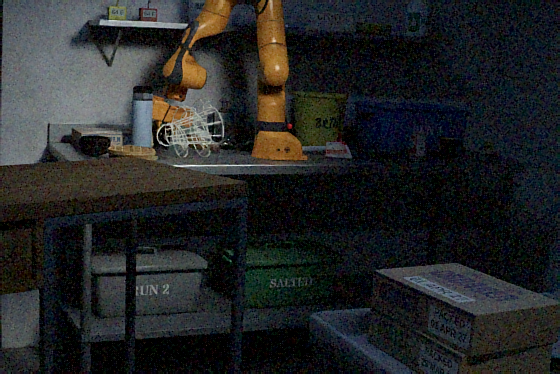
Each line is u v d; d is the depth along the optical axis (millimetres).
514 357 1455
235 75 3970
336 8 4101
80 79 3713
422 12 4074
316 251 3865
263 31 3456
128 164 2466
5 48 3573
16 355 3714
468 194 4547
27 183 2084
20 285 1866
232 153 3647
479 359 1424
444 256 4554
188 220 3999
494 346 1422
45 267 1903
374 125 3961
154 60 3820
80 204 1942
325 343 1635
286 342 4103
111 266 3429
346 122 4216
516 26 4359
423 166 3643
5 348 3775
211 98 3946
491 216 4587
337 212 4277
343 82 4176
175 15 3822
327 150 3678
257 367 3766
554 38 4104
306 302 3788
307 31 3806
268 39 3453
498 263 3925
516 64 4370
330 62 4134
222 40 3920
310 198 4210
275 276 3706
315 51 4097
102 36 3718
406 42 4268
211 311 3631
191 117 3658
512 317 1429
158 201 2087
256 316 3599
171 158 3407
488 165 3765
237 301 2306
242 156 3571
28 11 3583
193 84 3513
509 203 3879
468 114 4468
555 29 4090
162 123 3664
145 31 3784
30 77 3632
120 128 3716
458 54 4389
